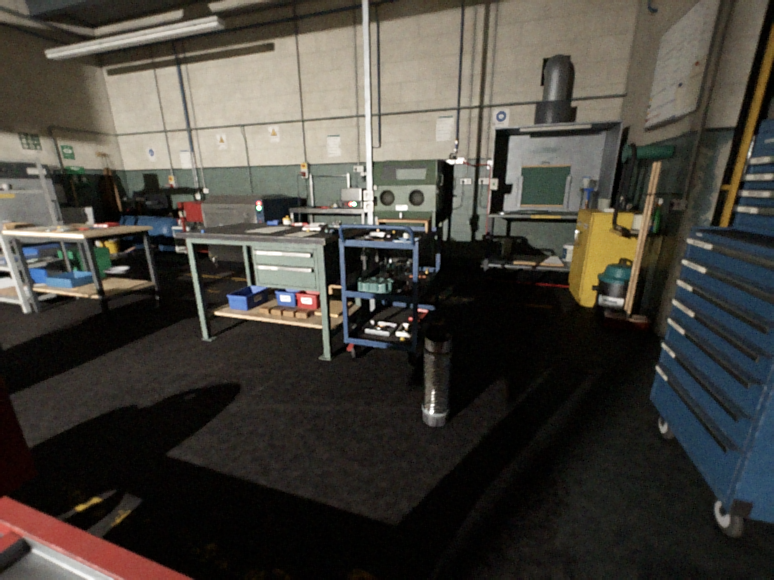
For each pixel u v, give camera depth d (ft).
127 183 21.964
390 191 14.634
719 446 3.603
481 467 4.752
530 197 14.240
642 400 6.179
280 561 3.587
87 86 19.500
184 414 5.930
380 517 4.052
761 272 3.365
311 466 4.800
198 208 17.983
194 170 20.036
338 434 5.413
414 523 3.975
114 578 2.876
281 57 16.585
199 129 19.159
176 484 4.532
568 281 12.668
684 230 7.977
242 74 17.456
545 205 14.140
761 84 6.810
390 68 15.186
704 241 4.239
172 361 7.747
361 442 5.239
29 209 15.499
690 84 8.097
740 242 3.694
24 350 8.352
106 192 20.650
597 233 10.271
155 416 5.887
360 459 4.914
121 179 21.629
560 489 4.397
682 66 8.562
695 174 7.647
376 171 14.983
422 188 14.214
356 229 8.243
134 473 4.714
